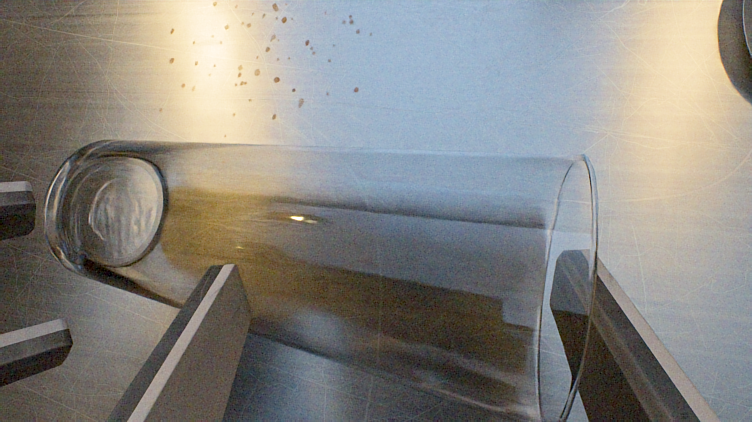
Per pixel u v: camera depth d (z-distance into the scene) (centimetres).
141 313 20.0
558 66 17.9
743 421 15.0
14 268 21.8
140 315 20.0
